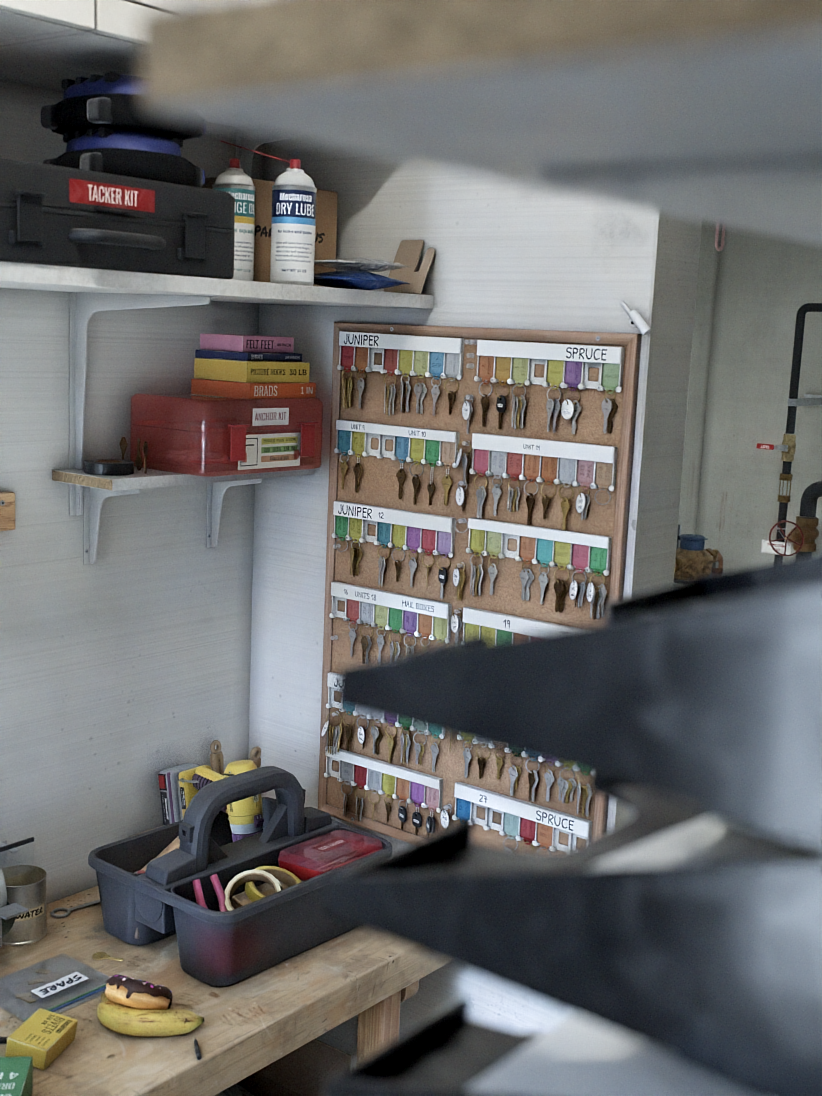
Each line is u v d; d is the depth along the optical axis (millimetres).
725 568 5778
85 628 2279
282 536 2517
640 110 242
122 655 2351
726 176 305
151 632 2397
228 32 248
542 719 389
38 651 2209
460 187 2179
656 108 239
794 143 273
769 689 344
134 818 2427
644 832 532
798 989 346
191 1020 1882
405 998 2201
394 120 265
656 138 274
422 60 221
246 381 2232
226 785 2156
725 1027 361
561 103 238
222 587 2520
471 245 2177
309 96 242
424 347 2233
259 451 2247
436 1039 509
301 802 2285
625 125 259
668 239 1995
